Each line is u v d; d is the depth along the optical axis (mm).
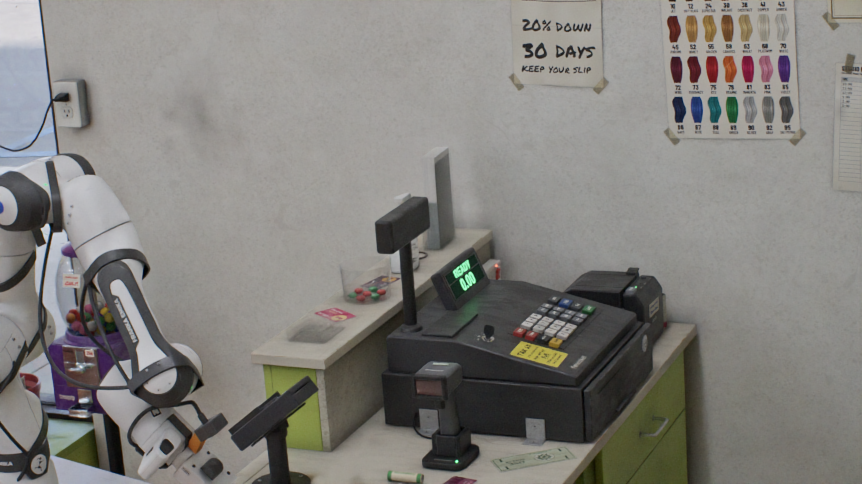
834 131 4205
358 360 3955
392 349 3926
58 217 3304
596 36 4357
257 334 4945
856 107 4173
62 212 3310
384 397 3956
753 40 4217
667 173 4389
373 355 4020
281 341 3907
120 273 3249
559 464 3722
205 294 4973
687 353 4496
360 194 4713
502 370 3841
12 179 3298
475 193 4591
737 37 4231
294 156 4754
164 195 4935
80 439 5190
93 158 4988
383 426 3974
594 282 4323
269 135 4765
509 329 3952
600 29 4348
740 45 4233
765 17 4193
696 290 4443
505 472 3703
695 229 4401
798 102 4220
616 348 3986
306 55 4662
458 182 4601
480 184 4580
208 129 4828
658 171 4396
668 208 4412
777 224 4321
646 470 4204
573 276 4554
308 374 3826
